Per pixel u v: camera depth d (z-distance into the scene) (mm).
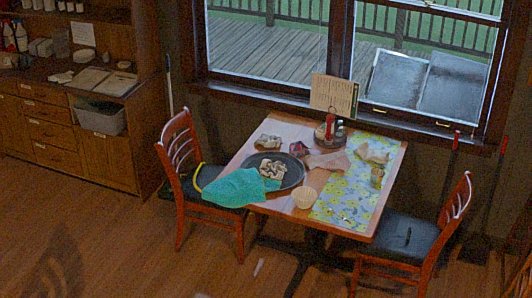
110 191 4068
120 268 3435
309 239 3369
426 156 3366
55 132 3861
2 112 4014
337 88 3083
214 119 3857
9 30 3983
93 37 3846
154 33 3568
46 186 4106
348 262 3495
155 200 3990
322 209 2771
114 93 3433
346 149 3197
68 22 3859
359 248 2960
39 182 4146
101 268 3429
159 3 3493
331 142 3216
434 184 3455
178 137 3363
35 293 3227
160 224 3781
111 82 3556
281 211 2762
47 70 3751
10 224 3740
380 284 3337
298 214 2744
